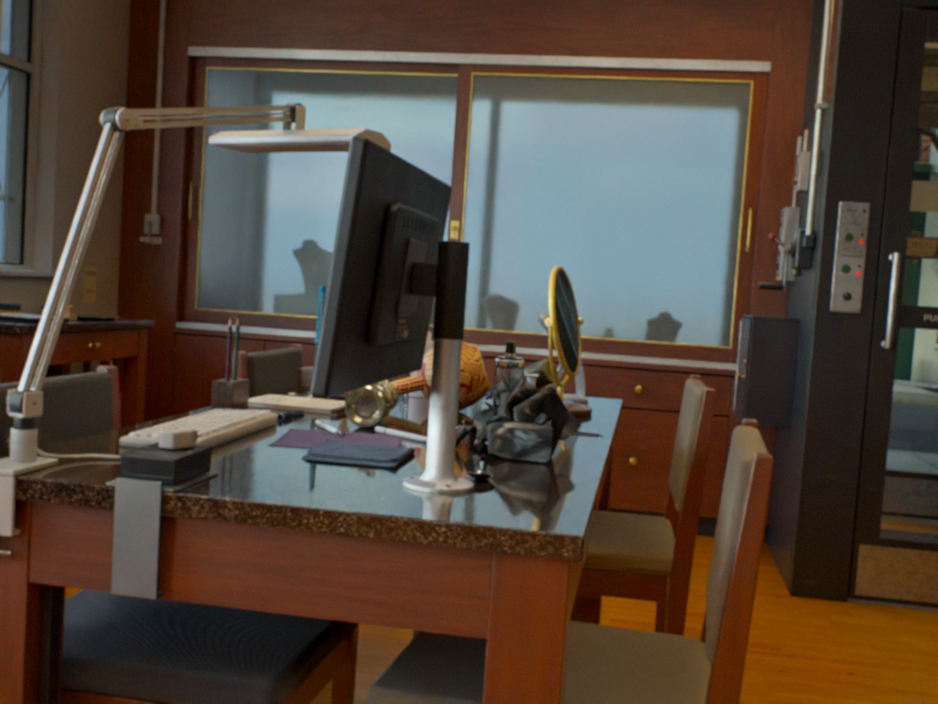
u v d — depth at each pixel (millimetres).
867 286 3555
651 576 2199
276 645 1508
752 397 3982
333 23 4603
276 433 1757
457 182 4550
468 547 1179
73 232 1369
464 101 4526
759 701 2661
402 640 2942
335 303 1145
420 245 1383
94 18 4481
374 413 1885
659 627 2582
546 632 1184
